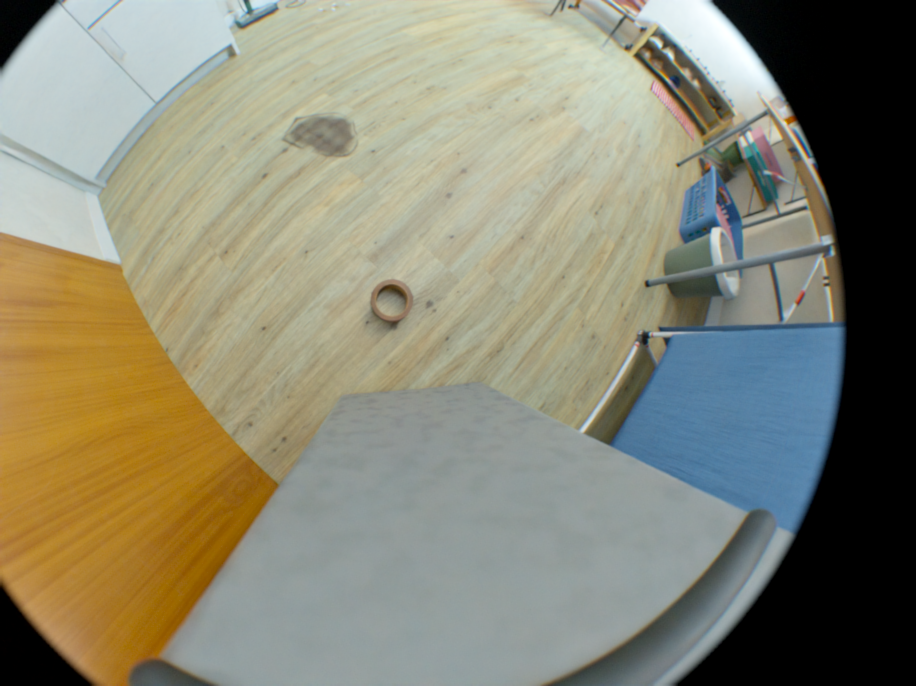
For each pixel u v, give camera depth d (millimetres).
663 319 620
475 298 621
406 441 305
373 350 618
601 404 594
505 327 619
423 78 640
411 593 90
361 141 632
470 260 623
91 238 518
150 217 629
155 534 232
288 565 109
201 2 290
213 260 624
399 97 637
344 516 164
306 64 644
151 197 631
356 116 635
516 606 67
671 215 631
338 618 73
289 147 632
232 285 622
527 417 323
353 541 136
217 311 621
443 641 57
